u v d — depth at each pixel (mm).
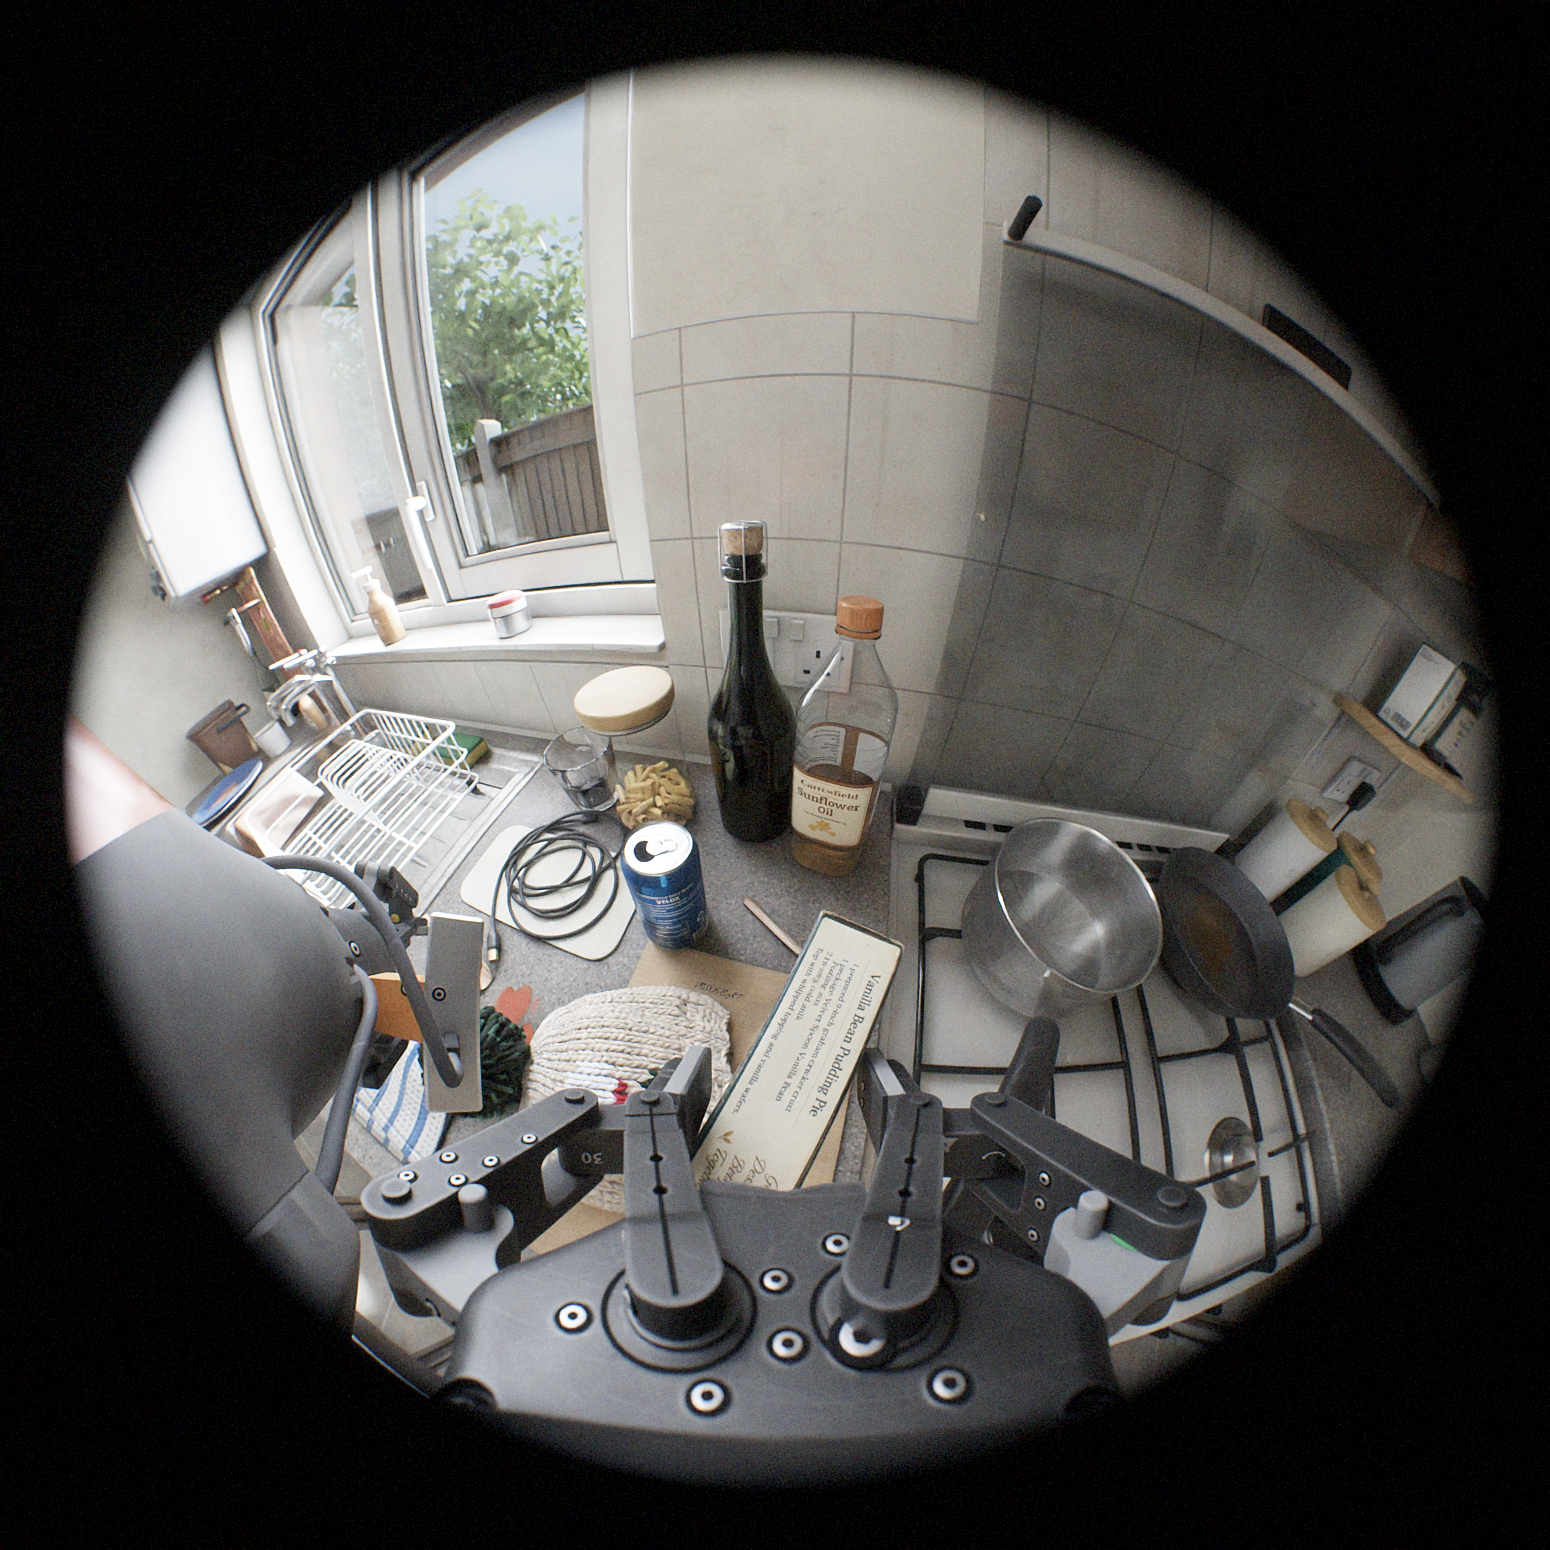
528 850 401
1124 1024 268
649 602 485
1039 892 355
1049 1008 194
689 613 390
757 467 277
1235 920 285
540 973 296
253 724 593
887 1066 94
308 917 63
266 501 309
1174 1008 265
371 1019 73
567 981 295
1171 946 264
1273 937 232
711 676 441
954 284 141
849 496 281
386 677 590
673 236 135
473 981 120
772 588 355
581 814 453
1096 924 315
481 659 508
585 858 398
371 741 578
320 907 75
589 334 256
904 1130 60
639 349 208
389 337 200
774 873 397
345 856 365
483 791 484
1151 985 292
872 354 194
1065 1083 239
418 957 283
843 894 378
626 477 379
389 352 221
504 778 501
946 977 337
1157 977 298
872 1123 82
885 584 328
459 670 524
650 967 310
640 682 347
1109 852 300
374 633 631
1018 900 350
